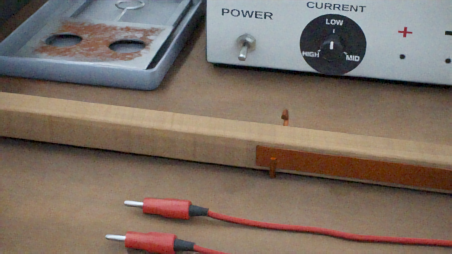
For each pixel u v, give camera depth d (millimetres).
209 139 585
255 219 545
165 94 702
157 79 704
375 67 708
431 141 639
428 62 697
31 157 609
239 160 588
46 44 760
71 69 708
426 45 690
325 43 692
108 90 707
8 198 561
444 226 541
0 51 740
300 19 701
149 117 600
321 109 682
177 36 761
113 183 580
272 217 547
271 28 710
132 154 615
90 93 701
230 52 728
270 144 577
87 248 515
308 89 714
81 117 598
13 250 512
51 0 840
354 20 692
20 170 593
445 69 697
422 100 699
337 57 695
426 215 552
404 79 709
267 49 719
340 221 544
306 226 532
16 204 555
